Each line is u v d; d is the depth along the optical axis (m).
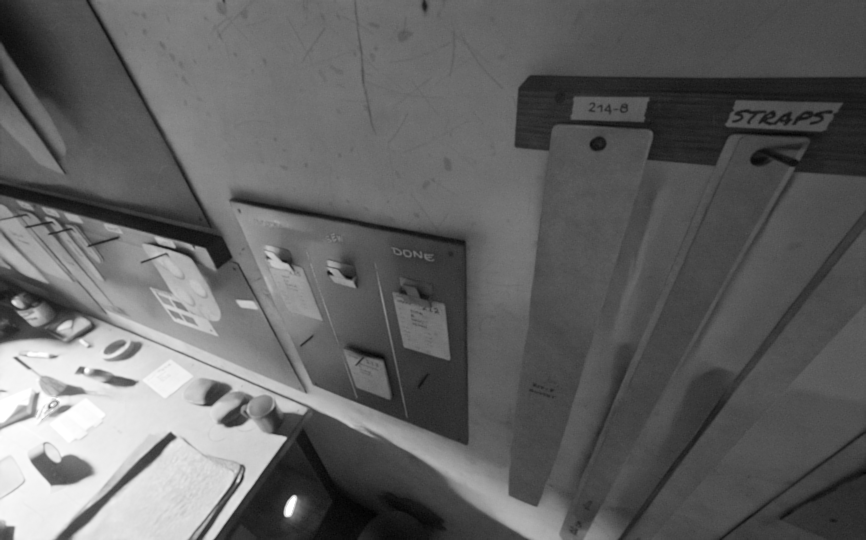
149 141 0.713
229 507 0.983
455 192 0.510
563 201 0.392
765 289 0.420
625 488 0.772
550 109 0.354
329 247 0.670
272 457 1.076
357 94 0.481
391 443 1.144
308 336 0.910
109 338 1.496
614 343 0.555
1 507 1.035
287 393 1.253
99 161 0.831
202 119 0.626
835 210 0.353
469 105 0.432
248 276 0.883
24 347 1.495
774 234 0.384
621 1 0.325
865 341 0.412
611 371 0.591
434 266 0.591
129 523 0.966
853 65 0.295
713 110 0.305
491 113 0.427
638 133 0.327
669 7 0.315
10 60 0.648
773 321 0.438
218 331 1.156
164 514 0.974
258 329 1.027
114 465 1.095
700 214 0.347
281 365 1.114
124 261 1.125
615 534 0.909
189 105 0.619
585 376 0.622
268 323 0.978
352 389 0.990
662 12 0.318
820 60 0.300
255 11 0.470
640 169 0.343
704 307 0.393
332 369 0.966
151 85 0.627
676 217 0.412
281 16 0.460
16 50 0.709
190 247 0.812
